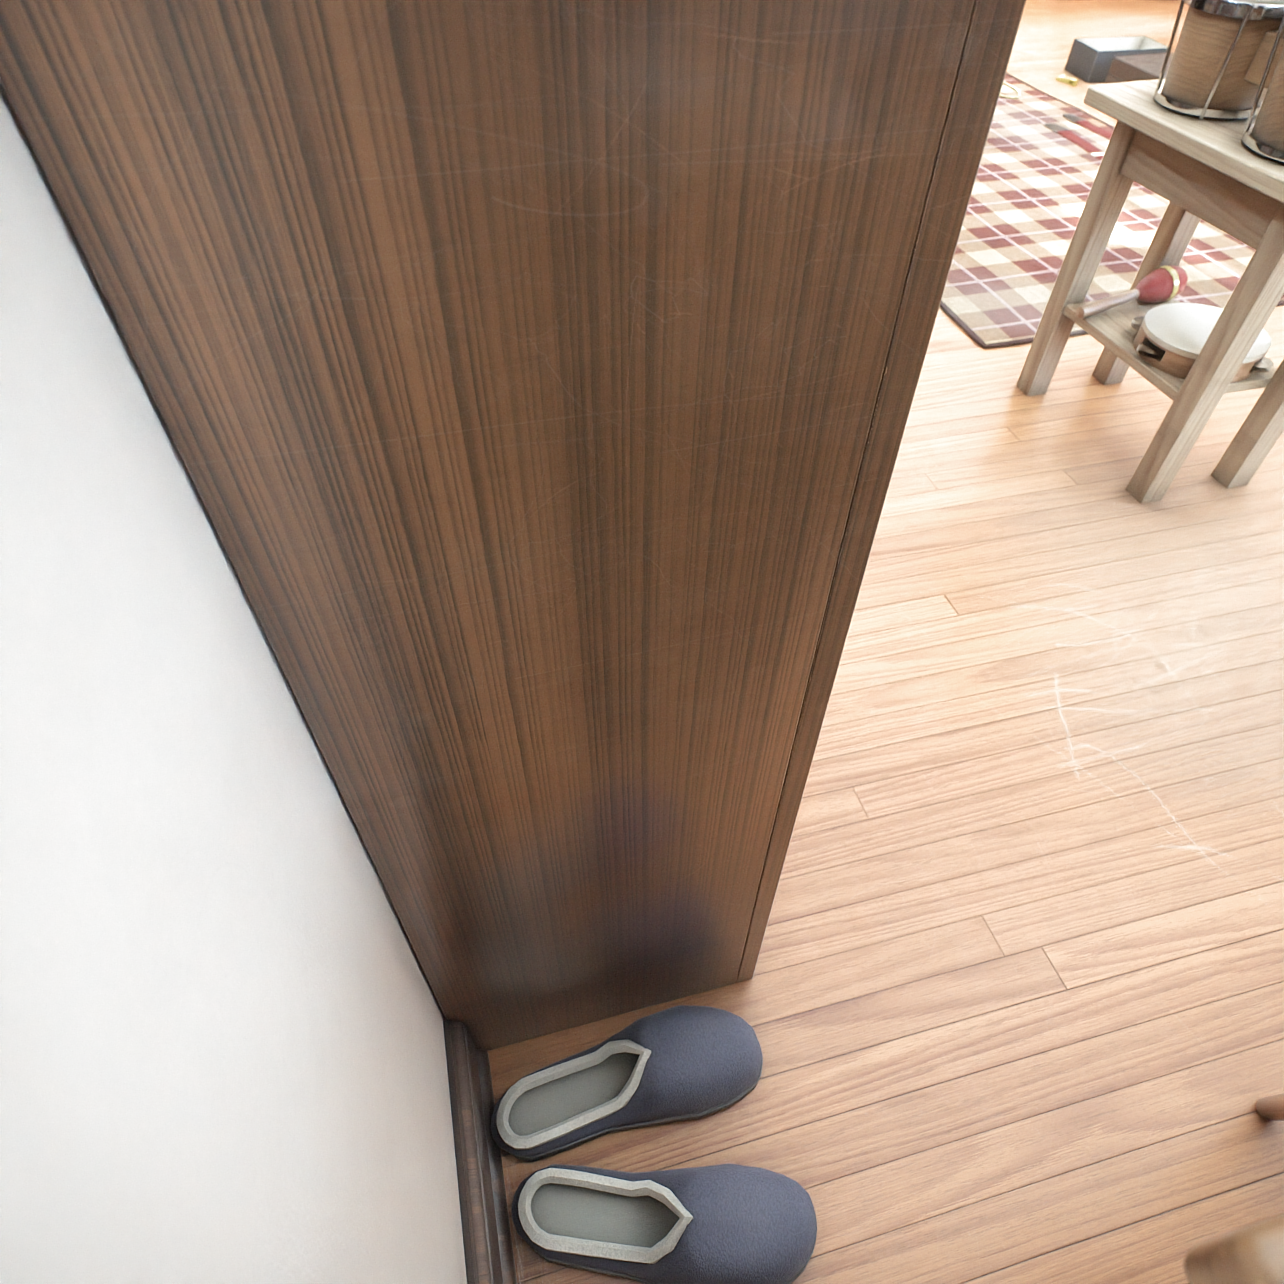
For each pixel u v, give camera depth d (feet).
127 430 0.947
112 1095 0.663
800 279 1.134
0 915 0.567
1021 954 3.195
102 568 0.817
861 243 1.120
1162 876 3.424
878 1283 2.520
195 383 1.025
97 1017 0.662
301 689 1.442
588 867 2.167
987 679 4.115
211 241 0.921
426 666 1.481
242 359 1.019
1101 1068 2.931
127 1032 0.703
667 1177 2.581
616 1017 3.014
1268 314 4.237
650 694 1.708
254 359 1.023
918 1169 2.717
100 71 0.798
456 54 0.858
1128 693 4.070
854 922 3.267
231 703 1.128
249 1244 0.872
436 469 1.198
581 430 1.214
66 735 0.692
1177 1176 2.721
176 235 0.909
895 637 4.296
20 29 0.765
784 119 0.984
